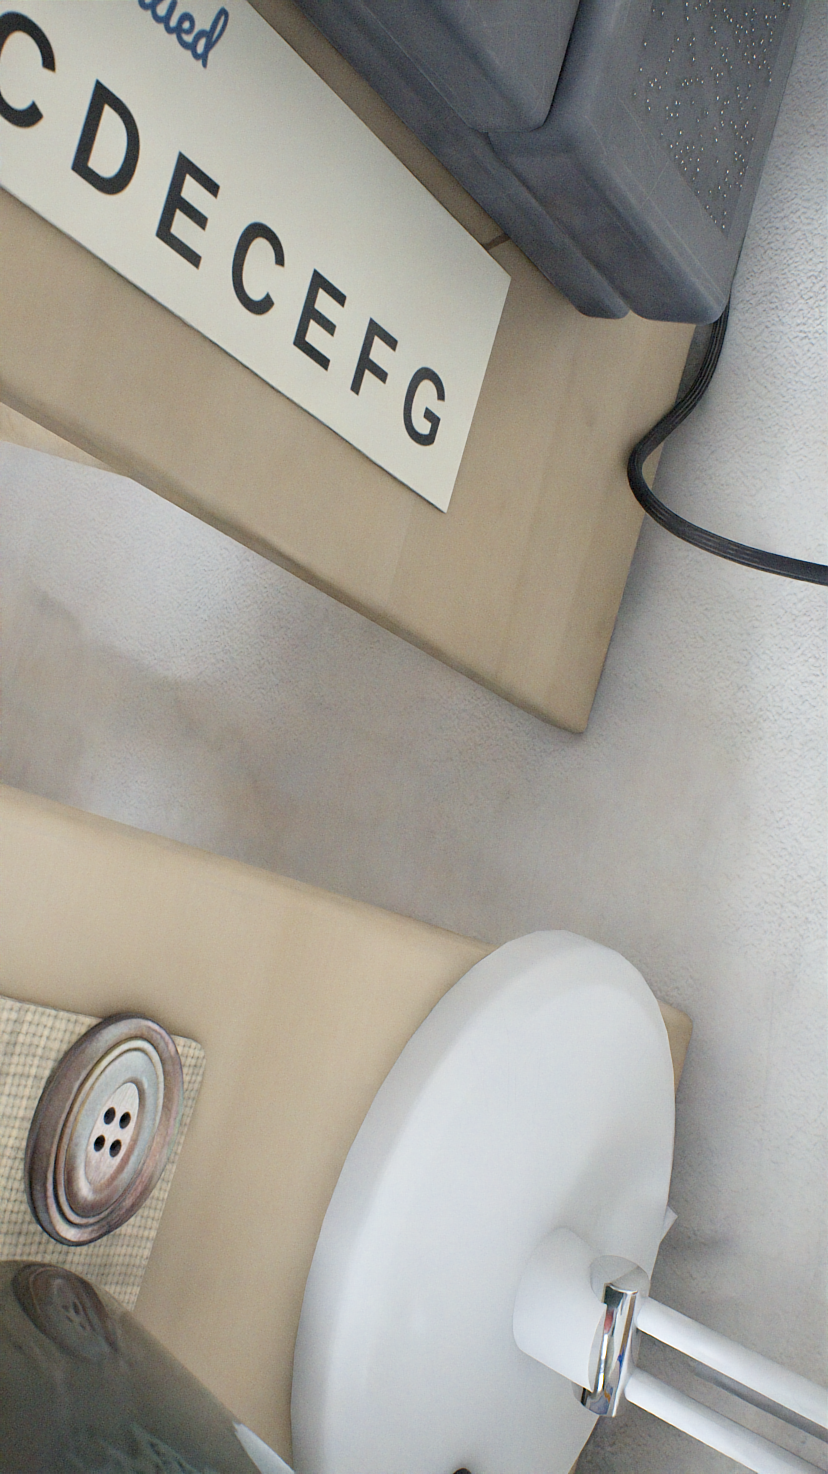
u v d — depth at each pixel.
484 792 0.595
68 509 0.833
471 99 0.371
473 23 0.344
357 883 0.630
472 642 0.483
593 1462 0.504
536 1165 0.390
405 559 0.448
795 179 0.557
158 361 0.360
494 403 0.467
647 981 0.528
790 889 0.500
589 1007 0.400
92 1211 0.285
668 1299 0.498
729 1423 0.371
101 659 0.784
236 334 0.376
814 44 0.564
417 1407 0.369
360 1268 0.346
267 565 0.711
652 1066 0.436
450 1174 0.361
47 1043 0.273
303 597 0.689
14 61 0.313
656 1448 0.490
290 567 0.424
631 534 0.546
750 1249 0.483
